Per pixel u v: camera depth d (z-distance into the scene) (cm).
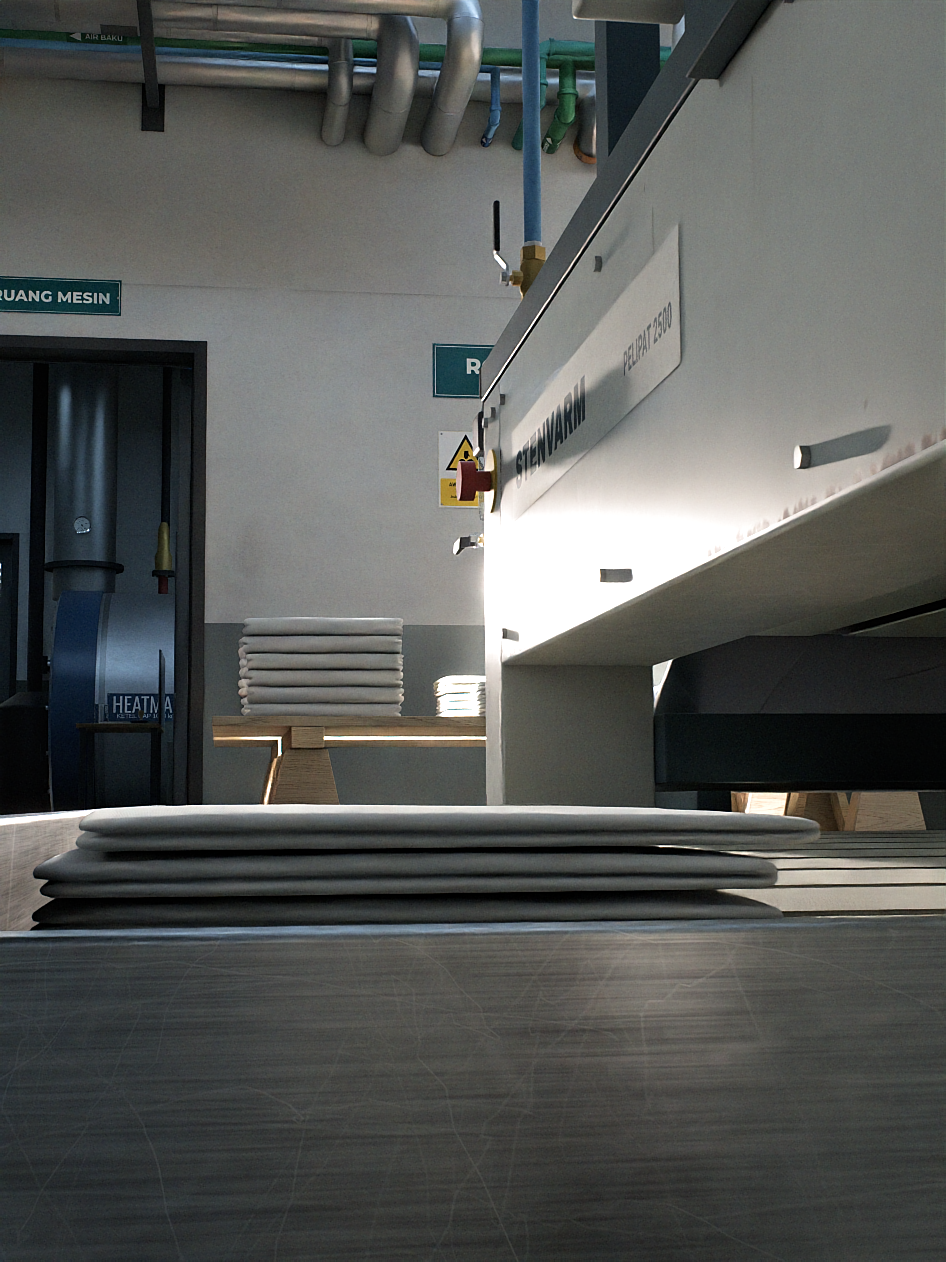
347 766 594.7
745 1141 31.9
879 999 32.5
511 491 169.4
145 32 549.2
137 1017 30.5
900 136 72.6
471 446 612.7
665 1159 31.6
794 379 85.8
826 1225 31.9
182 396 621.7
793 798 426.4
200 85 603.5
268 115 615.2
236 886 40.8
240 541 597.6
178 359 610.2
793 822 43.5
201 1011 30.7
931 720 176.2
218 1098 30.6
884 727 175.4
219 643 592.8
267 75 601.3
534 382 157.4
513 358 169.8
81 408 1044.2
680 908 42.5
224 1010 30.8
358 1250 30.7
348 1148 30.8
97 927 41.4
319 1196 30.7
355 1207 30.7
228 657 592.8
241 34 569.7
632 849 45.6
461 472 179.0
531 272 201.7
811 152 83.6
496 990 31.5
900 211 72.5
